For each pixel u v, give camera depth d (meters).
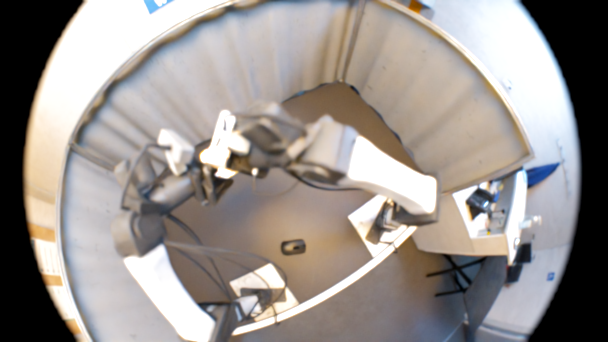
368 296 1.149
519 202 0.363
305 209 0.668
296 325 1.059
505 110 0.184
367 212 0.655
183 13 0.238
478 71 0.217
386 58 0.549
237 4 0.280
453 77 0.330
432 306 1.022
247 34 0.414
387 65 0.571
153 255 0.134
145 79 0.303
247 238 0.625
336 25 0.524
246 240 0.623
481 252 0.517
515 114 0.141
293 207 0.670
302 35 0.522
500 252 0.354
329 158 0.196
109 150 0.340
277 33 0.456
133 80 0.265
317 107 0.838
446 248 0.873
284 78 0.703
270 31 0.435
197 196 0.266
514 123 0.165
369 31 0.520
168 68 0.335
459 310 0.907
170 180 0.217
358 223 0.640
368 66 0.692
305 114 0.820
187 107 0.531
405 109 0.637
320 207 0.671
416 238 1.253
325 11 0.426
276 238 0.629
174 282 0.156
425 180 0.220
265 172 0.337
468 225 0.639
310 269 0.589
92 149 0.255
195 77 0.449
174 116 0.528
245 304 0.336
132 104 0.319
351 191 0.693
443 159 0.562
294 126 0.187
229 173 0.712
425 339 0.843
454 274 1.062
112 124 0.293
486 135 0.303
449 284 1.090
